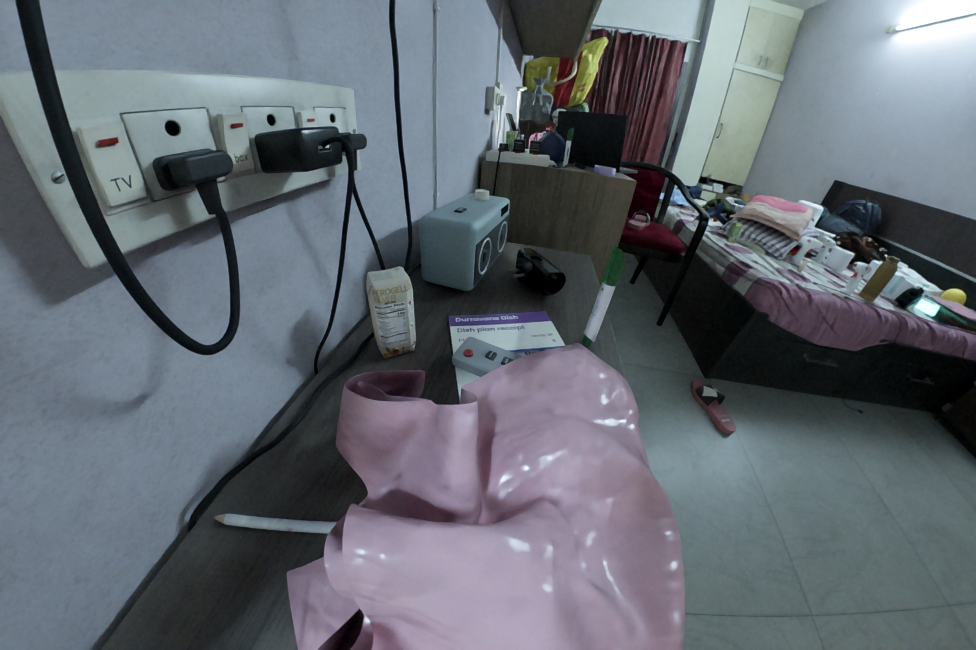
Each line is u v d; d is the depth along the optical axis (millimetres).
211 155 111
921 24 802
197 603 115
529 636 94
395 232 457
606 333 375
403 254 504
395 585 101
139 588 116
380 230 408
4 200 61
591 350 345
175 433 154
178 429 157
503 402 250
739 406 945
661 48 2552
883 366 766
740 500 644
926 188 988
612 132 894
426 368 312
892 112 1149
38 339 79
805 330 811
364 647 98
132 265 120
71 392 94
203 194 119
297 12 175
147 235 107
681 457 789
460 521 152
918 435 689
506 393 257
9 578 55
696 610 442
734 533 571
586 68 1672
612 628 113
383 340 302
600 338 365
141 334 130
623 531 169
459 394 282
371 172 352
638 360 1186
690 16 2322
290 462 209
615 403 256
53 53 61
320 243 287
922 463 588
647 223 1317
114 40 81
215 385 187
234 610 117
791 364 915
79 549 88
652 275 1829
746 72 2335
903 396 788
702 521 614
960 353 606
